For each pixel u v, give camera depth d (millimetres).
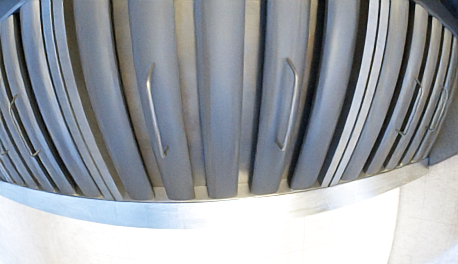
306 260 619
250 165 439
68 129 312
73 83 252
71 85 253
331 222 642
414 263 440
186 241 603
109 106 287
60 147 320
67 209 396
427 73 295
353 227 644
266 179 413
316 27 282
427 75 298
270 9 236
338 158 402
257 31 284
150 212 418
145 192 409
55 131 297
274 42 260
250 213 433
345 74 293
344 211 649
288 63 267
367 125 366
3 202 516
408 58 282
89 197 411
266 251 616
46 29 189
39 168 356
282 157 383
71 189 402
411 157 468
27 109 260
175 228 418
